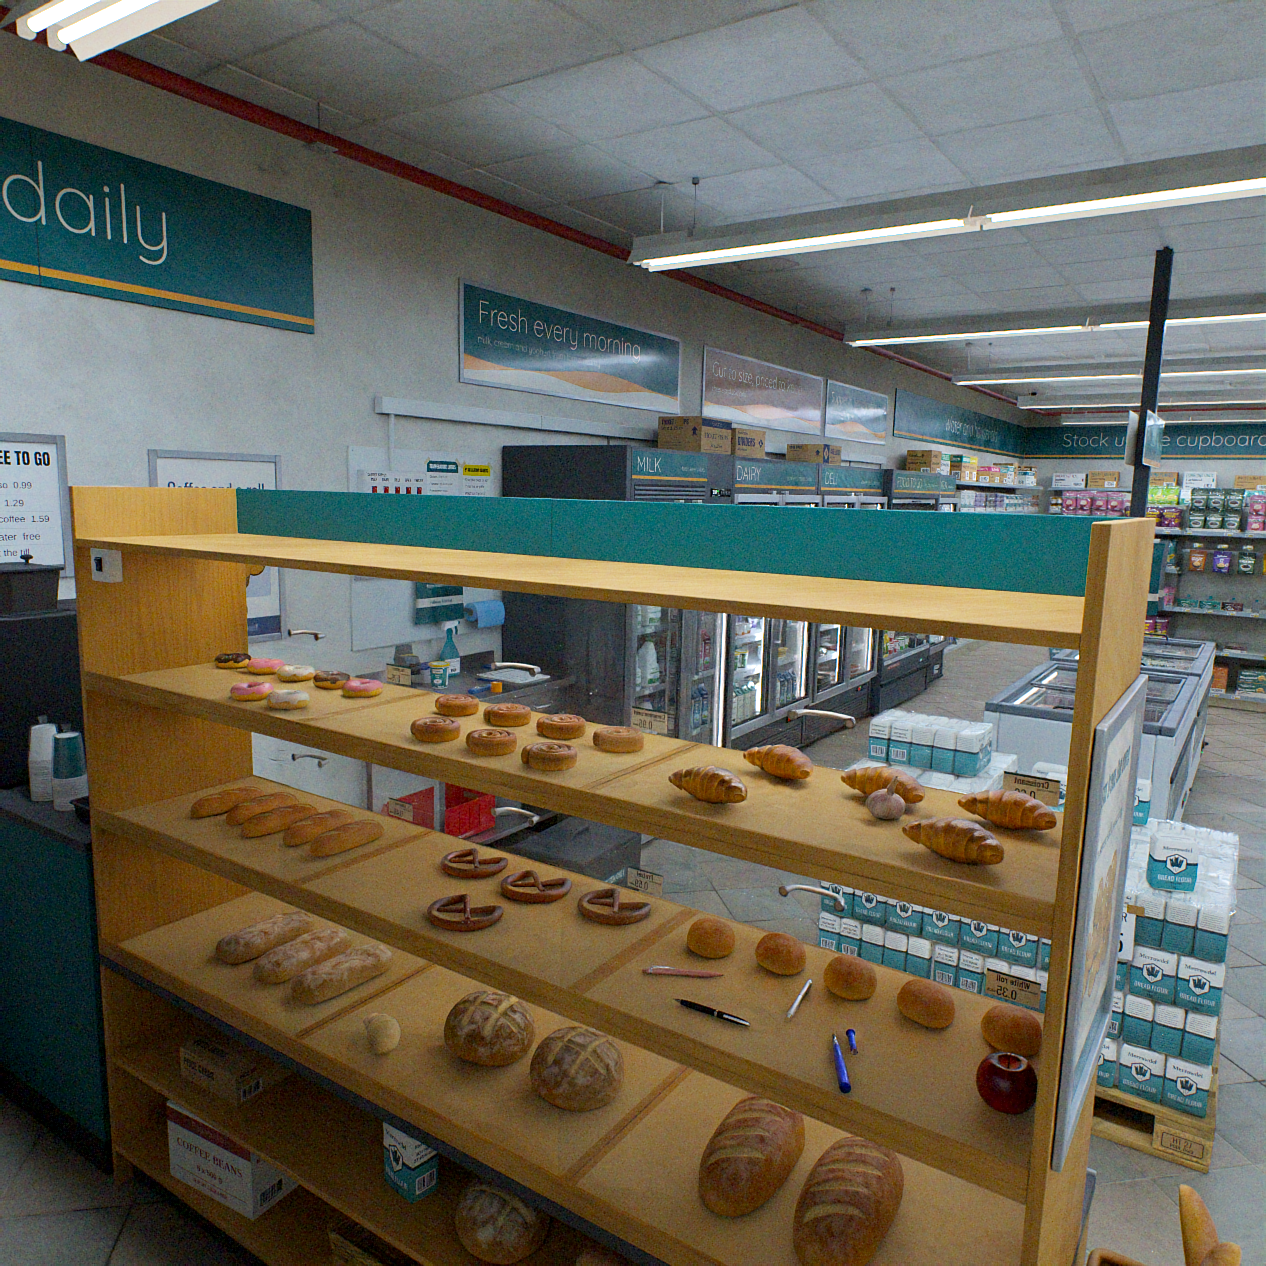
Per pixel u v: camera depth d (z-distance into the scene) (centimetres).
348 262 403.4
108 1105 249.9
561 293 520.7
